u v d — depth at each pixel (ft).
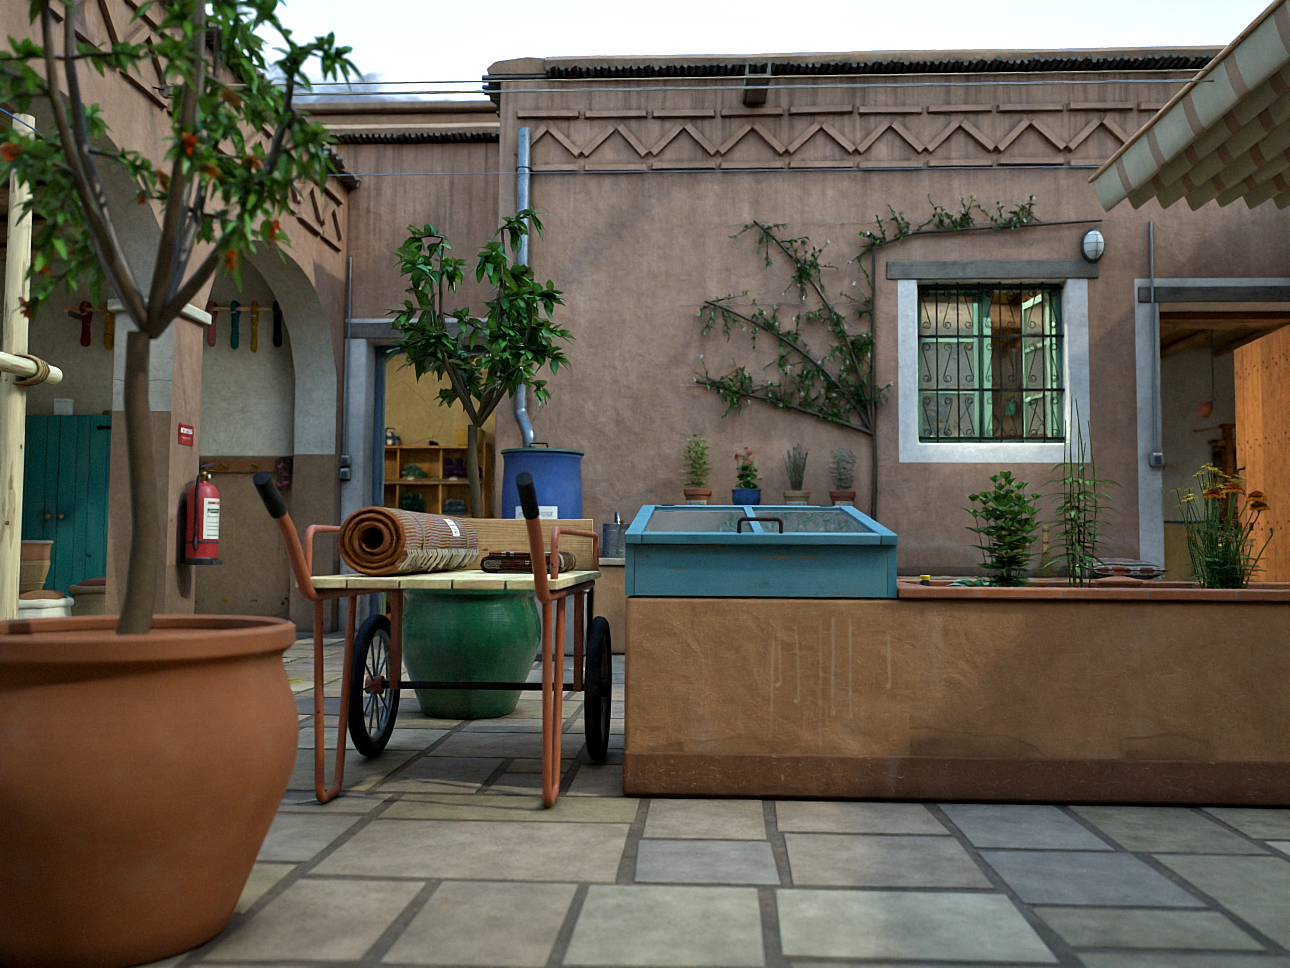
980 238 21.160
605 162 21.623
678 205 21.498
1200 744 8.037
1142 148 17.846
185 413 17.327
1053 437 21.108
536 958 4.947
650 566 8.319
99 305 25.390
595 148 21.606
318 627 7.780
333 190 23.924
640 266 21.463
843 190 21.350
